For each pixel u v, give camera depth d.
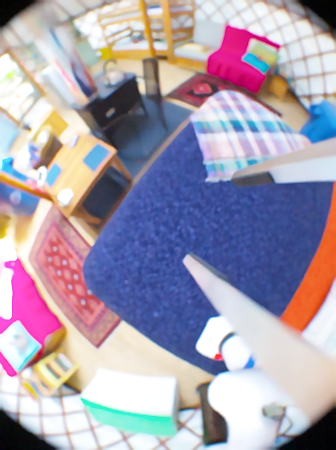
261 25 0.674
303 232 0.506
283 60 1.012
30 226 1.405
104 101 0.887
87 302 1.162
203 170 0.608
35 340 0.764
